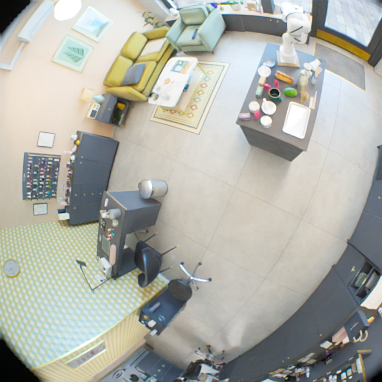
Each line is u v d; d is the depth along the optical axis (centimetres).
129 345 186.0
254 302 182.5
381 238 74.3
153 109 238.4
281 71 94.3
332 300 99.8
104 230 178.9
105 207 176.4
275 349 119.8
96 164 236.5
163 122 229.8
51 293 96.0
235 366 154.5
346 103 130.5
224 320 199.5
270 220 177.0
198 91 207.0
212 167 202.6
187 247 219.1
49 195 181.2
